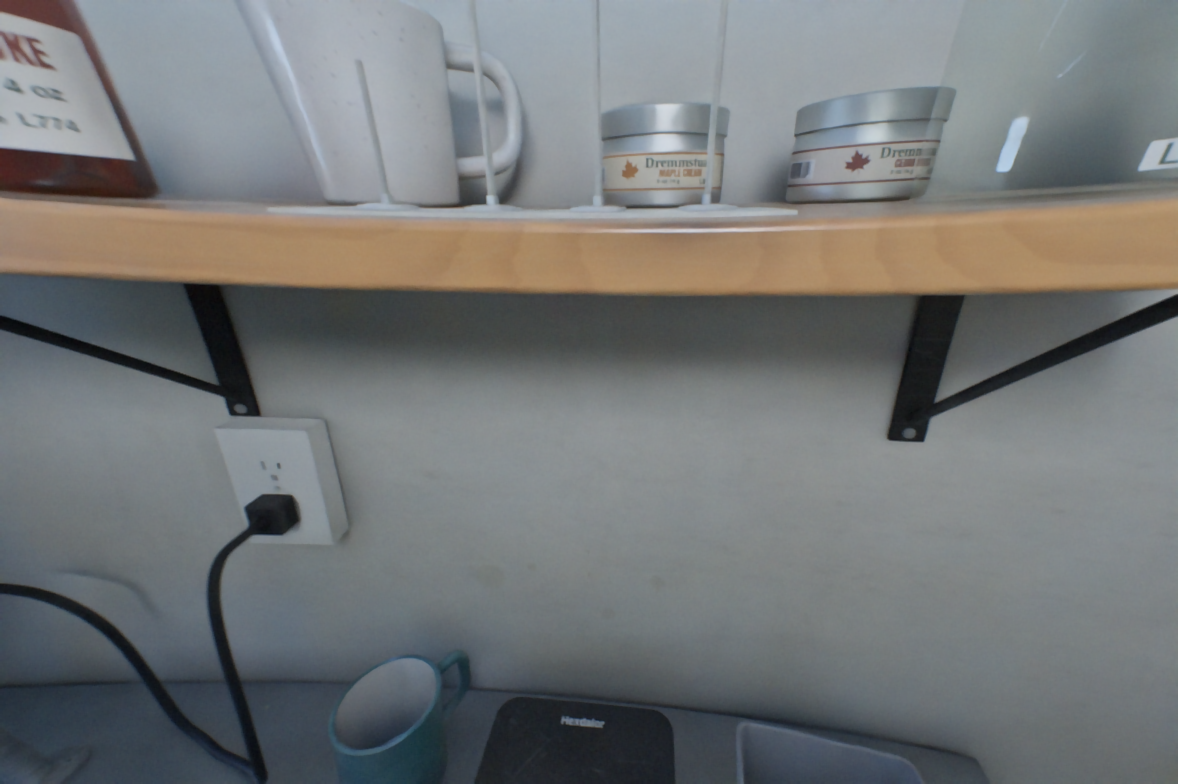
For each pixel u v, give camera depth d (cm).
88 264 15.0
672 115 23.7
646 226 13.0
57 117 19.1
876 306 36.2
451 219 14.2
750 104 32.5
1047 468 39.4
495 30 32.6
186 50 35.2
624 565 47.2
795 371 38.5
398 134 25.2
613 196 26.3
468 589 50.3
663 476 43.3
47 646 57.6
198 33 34.8
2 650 58.2
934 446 39.6
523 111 34.0
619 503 44.8
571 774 45.5
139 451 47.7
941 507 41.5
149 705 55.8
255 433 42.7
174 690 57.0
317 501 44.8
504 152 31.2
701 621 48.6
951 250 12.5
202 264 14.7
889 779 42.6
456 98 34.2
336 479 46.3
